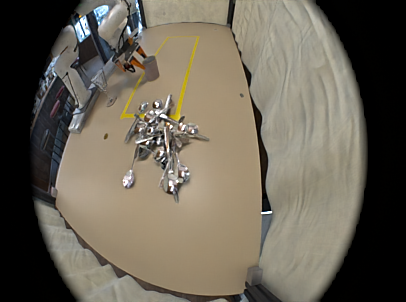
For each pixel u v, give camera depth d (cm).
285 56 22.5
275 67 28.2
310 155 15.6
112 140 39.0
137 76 53.7
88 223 26.6
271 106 34.1
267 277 18.8
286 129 26.2
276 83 30.4
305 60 14.0
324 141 11.8
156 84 49.9
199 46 65.5
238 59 60.3
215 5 76.2
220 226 29.6
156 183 33.7
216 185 33.7
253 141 39.1
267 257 22.6
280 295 11.9
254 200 31.9
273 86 32.3
